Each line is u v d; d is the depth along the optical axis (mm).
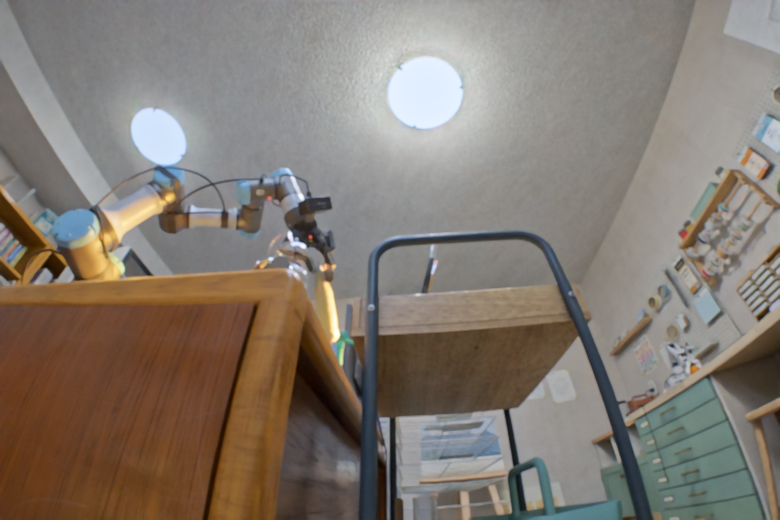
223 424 201
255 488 169
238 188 710
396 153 1993
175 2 1221
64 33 1193
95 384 221
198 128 1804
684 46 1265
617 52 1394
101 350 247
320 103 1735
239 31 1390
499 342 440
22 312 293
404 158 2020
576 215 2339
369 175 2119
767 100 842
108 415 201
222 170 2054
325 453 483
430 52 1513
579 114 1718
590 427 2051
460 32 1424
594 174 2042
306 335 330
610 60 1437
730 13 817
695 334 1472
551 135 1846
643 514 213
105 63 1392
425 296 456
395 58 1543
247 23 1363
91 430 191
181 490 165
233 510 156
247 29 1387
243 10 1309
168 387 220
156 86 1560
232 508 157
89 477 165
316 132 1876
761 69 835
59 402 207
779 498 536
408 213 2366
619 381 2254
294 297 278
